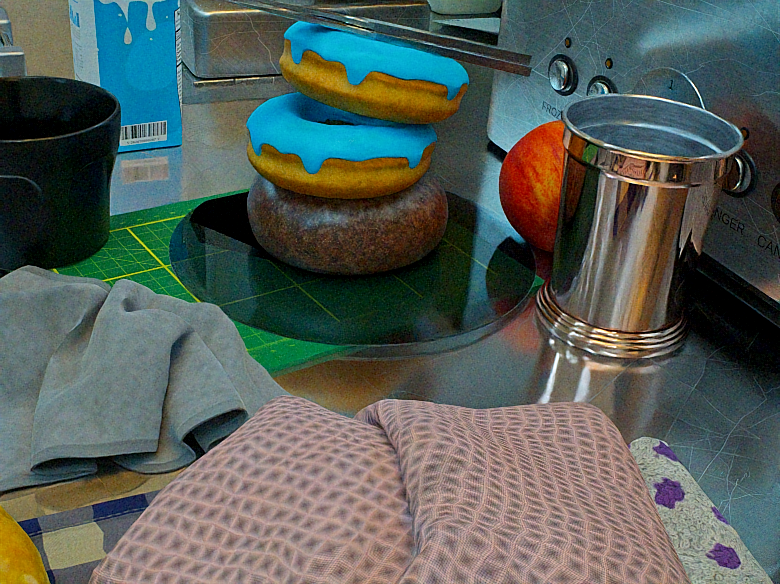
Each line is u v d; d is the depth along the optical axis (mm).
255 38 786
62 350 424
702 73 510
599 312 482
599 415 360
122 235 551
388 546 267
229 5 778
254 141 496
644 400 456
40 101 546
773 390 471
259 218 522
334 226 503
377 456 301
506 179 559
